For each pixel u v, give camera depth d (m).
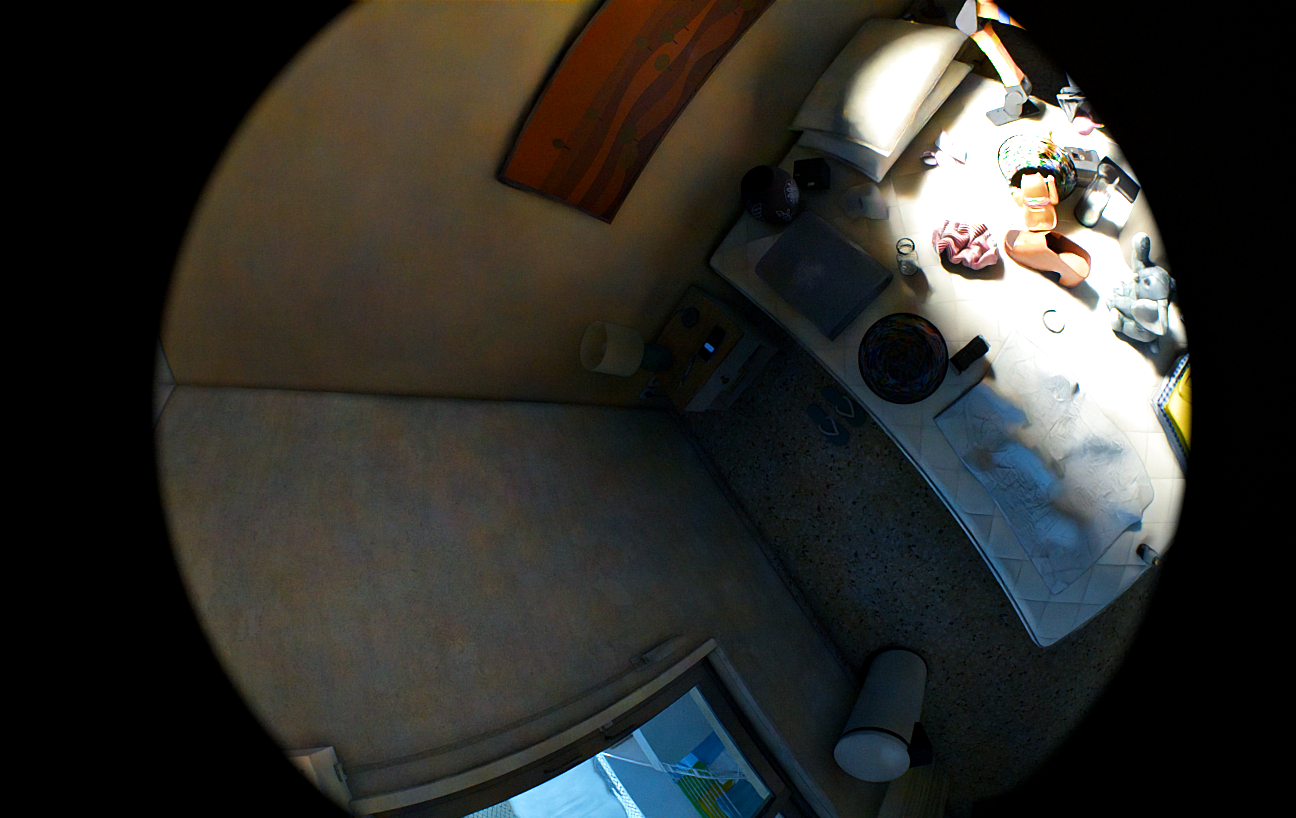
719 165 0.956
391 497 0.727
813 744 0.766
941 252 0.597
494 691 0.537
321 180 0.369
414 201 0.579
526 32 0.385
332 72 0.198
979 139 0.473
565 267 1.010
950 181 0.577
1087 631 0.399
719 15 0.477
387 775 0.224
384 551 0.613
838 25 0.554
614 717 0.614
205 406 0.339
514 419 1.275
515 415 1.294
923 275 0.685
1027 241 0.412
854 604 1.236
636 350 1.193
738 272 1.142
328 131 0.298
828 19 0.531
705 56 0.586
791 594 1.410
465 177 0.616
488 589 0.739
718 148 0.897
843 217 0.843
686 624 1.008
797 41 0.605
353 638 0.408
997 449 0.541
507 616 0.714
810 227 0.849
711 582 1.223
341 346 0.703
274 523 0.412
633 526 1.235
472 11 0.278
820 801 0.548
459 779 0.304
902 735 0.568
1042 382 0.456
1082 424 0.371
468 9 0.269
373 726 0.293
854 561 1.271
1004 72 0.253
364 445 0.760
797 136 0.956
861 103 0.544
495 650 0.623
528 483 1.096
